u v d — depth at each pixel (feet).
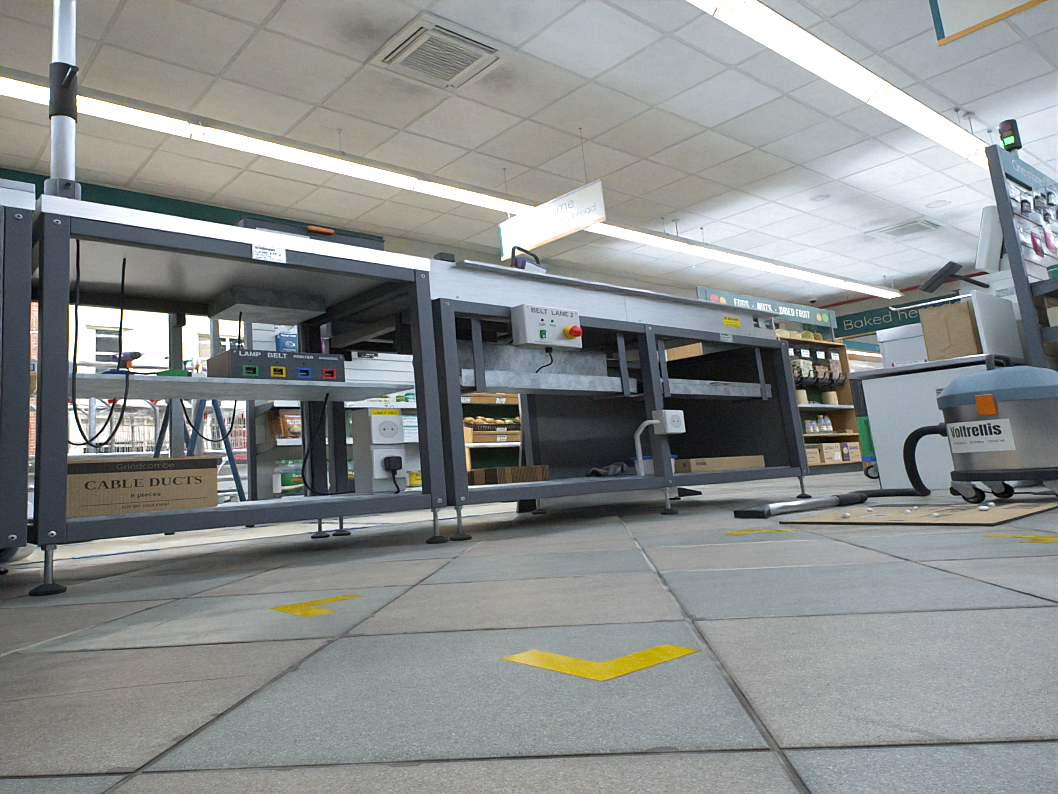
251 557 5.532
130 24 12.853
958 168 21.677
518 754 1.328
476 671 1.894
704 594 2.801
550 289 7.137
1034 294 8.916
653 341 7.792
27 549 6.574
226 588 3.843
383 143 17.821
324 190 20.421
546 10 13.120
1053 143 20.300
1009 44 15.166
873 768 1.182
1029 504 5.981
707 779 1.176
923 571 3.070
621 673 1.790
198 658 2.259
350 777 1.271
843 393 22.617
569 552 4.501
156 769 1.370
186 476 4.996
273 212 21.820
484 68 14.716
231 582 4.117
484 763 1.294
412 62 14.412
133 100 14.079
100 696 1.899
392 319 6.688
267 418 12.262
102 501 4.677
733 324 9.008
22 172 18.069
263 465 12.070
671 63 15.076
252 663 2.147
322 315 7.230
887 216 25.634
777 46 13.114
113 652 2.433
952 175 22.196
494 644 2.180
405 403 13.081
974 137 17.538
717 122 17.783
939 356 9.570
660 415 7.452
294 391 5.678
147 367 11.477
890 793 1.092
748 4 11.848
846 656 1.841
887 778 1.143
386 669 1.972
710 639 2.089
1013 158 9.545
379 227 23.596
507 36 13.813
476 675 1.857
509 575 3.639
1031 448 6.292
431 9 12.904
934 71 16.063
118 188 19.424
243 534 8.393
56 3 5.045
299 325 7.512
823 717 1.423
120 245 5.082
